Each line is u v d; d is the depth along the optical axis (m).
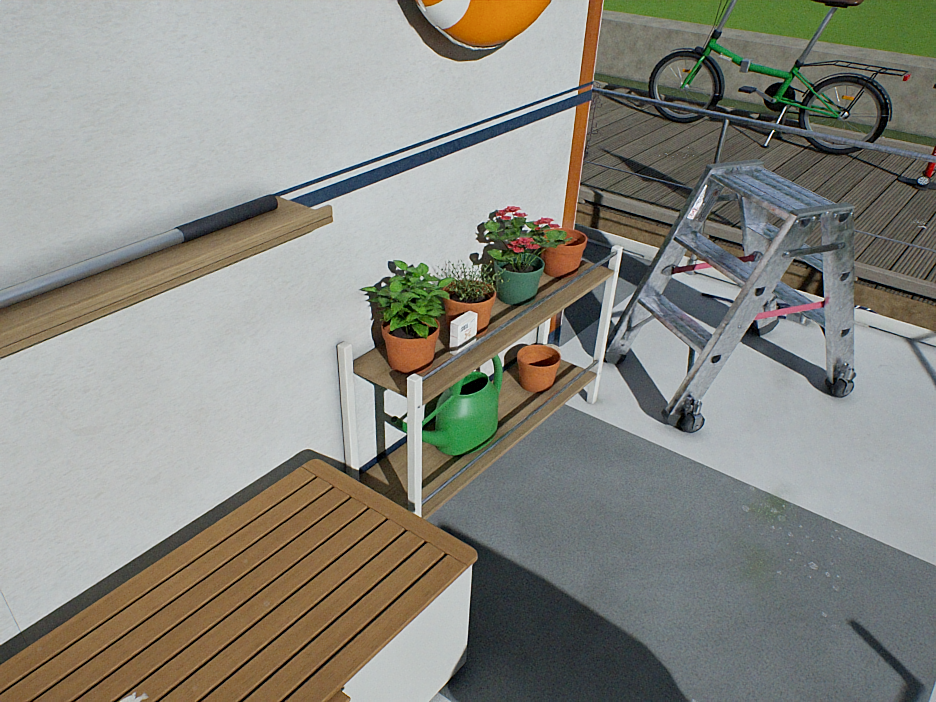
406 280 1.815
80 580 1.532
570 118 2.296
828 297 2.484
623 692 1.769
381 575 1.528
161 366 1.481
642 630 1.910
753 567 2.085
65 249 1.240
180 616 1.436
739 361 2.922
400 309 1.797
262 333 1.655
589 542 2.146
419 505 1.980
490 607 1.956
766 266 2.295
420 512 1.999
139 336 1.415
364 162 1.691
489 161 2.059
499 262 2.188
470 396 2.155
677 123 5.411
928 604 1.997
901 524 2.233
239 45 1.340
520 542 2.140
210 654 1.372
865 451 2.501
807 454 2.482
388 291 1.767
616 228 4.112
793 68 4.814
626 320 2.774
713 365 2.464
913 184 4.508
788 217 2.248
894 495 2.333
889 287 3.447
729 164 2.552
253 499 1.694
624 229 4.085
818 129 5.192
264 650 1.381
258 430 1.766
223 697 1.304
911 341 3.071
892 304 3.435
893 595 2.018
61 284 1.191
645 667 1.824
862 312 3.134
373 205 1.770
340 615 1.458
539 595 1.991
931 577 2.071
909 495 2.335
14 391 1.267
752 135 5.225
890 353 2.994
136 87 1.226
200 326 1.516
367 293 1.878
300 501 1.692
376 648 1.390
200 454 1.653
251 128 1.427
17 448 1.312
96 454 1.443
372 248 1.827
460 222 2.065
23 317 1.129
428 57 1.719
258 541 1.594
